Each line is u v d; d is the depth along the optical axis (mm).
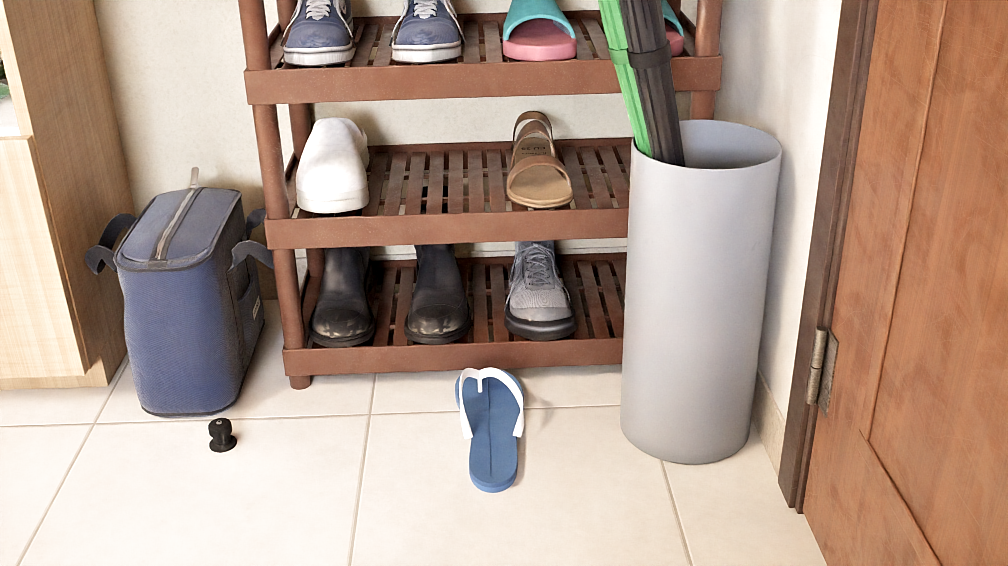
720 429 1302
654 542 1196
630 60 1113
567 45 1307
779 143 1205
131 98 1593
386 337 1521
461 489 1292
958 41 788
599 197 1450
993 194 743
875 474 979
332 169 1378
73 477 1329
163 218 1439
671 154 1156
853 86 996
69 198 1401
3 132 1288
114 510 1268
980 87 756
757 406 1382
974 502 787
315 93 1295
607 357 1494
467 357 1486
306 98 1298
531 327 1471
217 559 1186
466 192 1686
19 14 1257
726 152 1297
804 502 1214
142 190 1665
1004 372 736
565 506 1258
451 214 1380
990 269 752
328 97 1298
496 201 1445
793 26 1188
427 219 1382
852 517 1055
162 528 1236
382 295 1641
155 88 1587
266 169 1344
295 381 1499
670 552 1181
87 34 1485
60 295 1377
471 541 1205
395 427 1416
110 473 1335
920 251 872
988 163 749
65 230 1383
